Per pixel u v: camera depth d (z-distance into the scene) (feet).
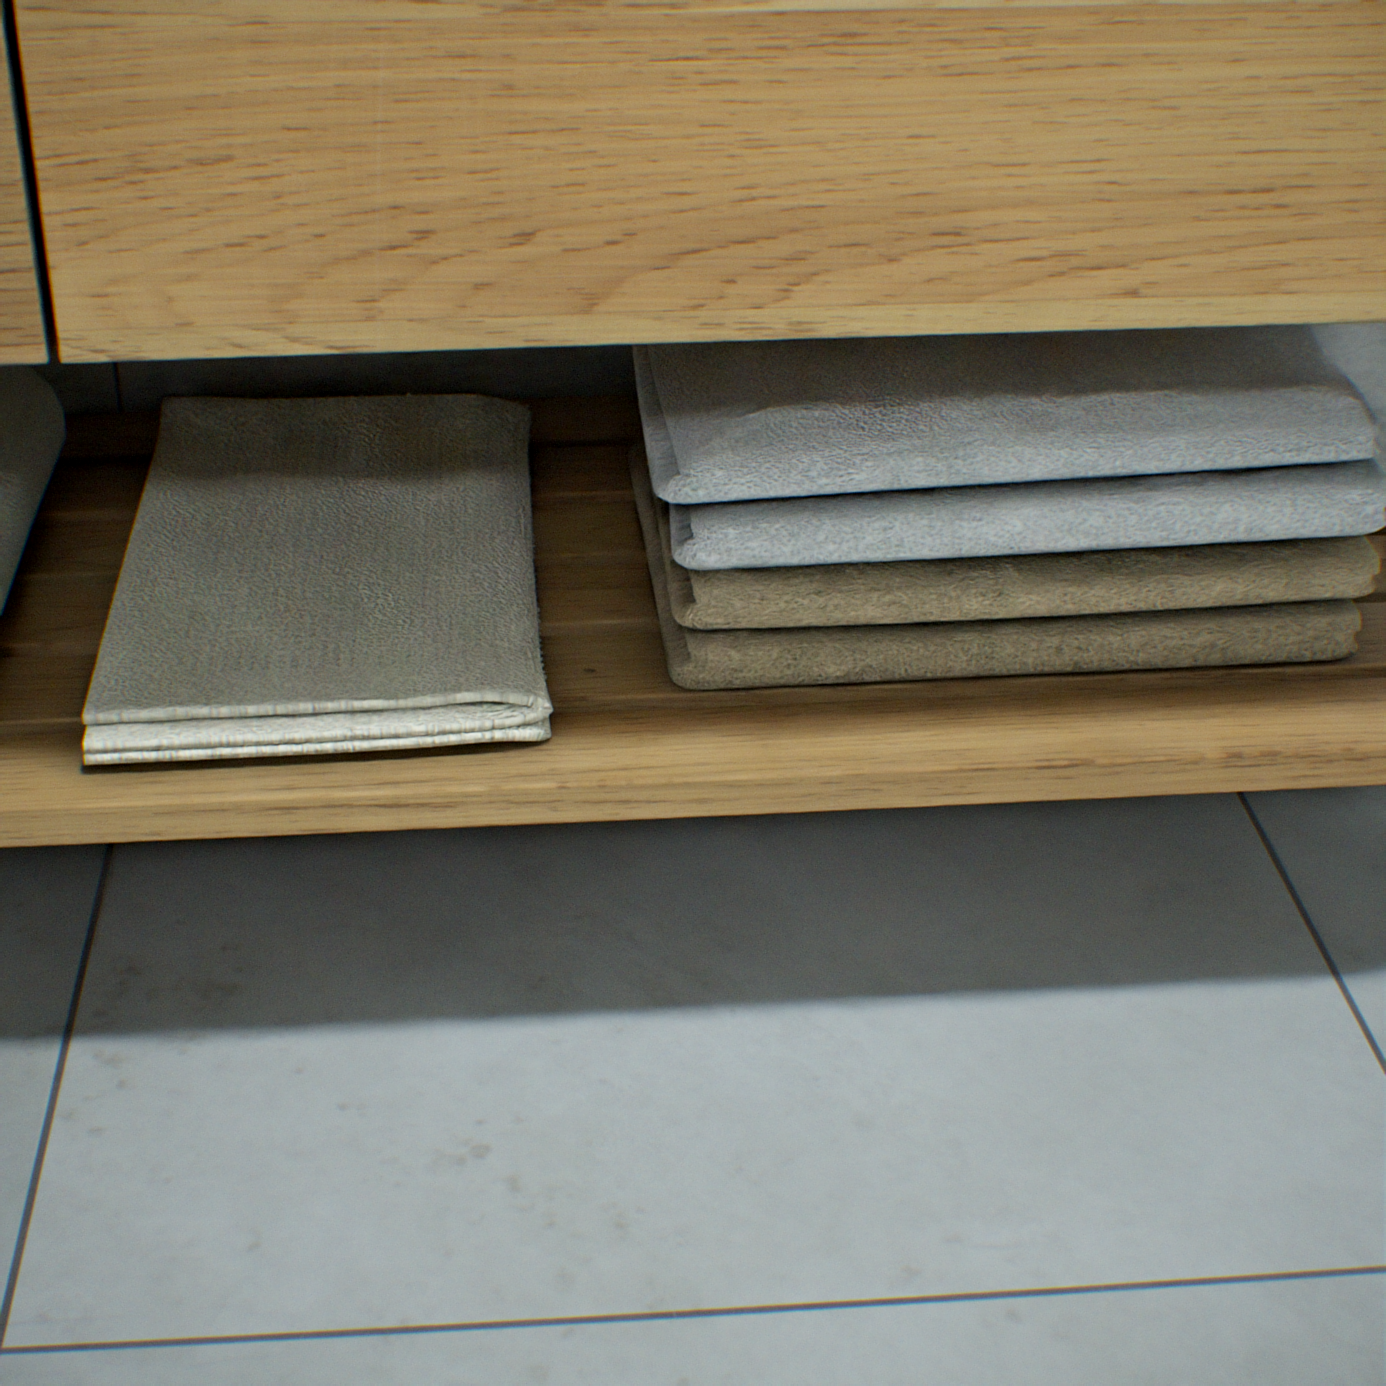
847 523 3.423
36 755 3.406
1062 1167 3.392
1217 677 3.610
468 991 3.764
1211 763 3.397
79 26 2.684
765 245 2.871
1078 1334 3.105
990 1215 3.306
